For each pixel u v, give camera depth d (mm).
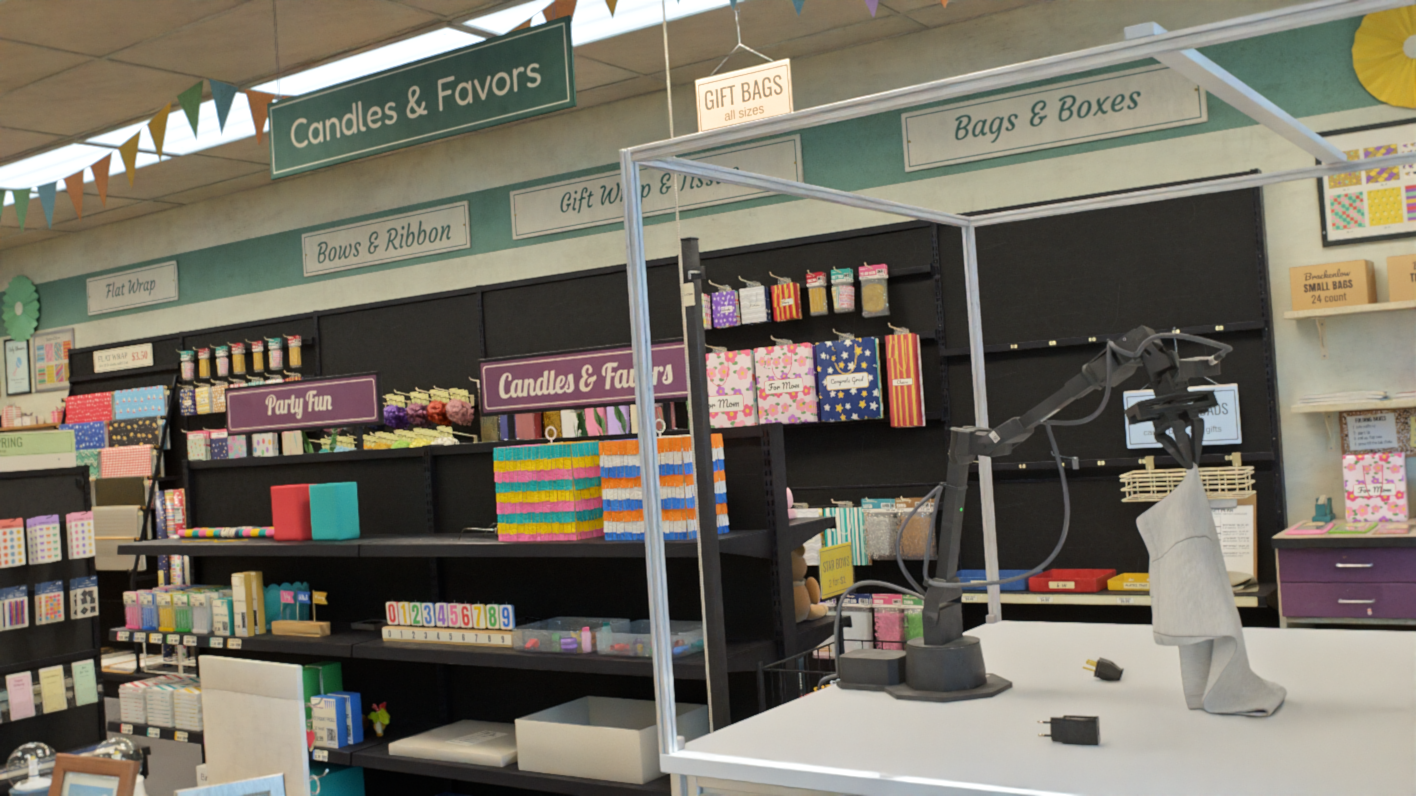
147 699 4340
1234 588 4541
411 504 4164
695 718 3439
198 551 4258
